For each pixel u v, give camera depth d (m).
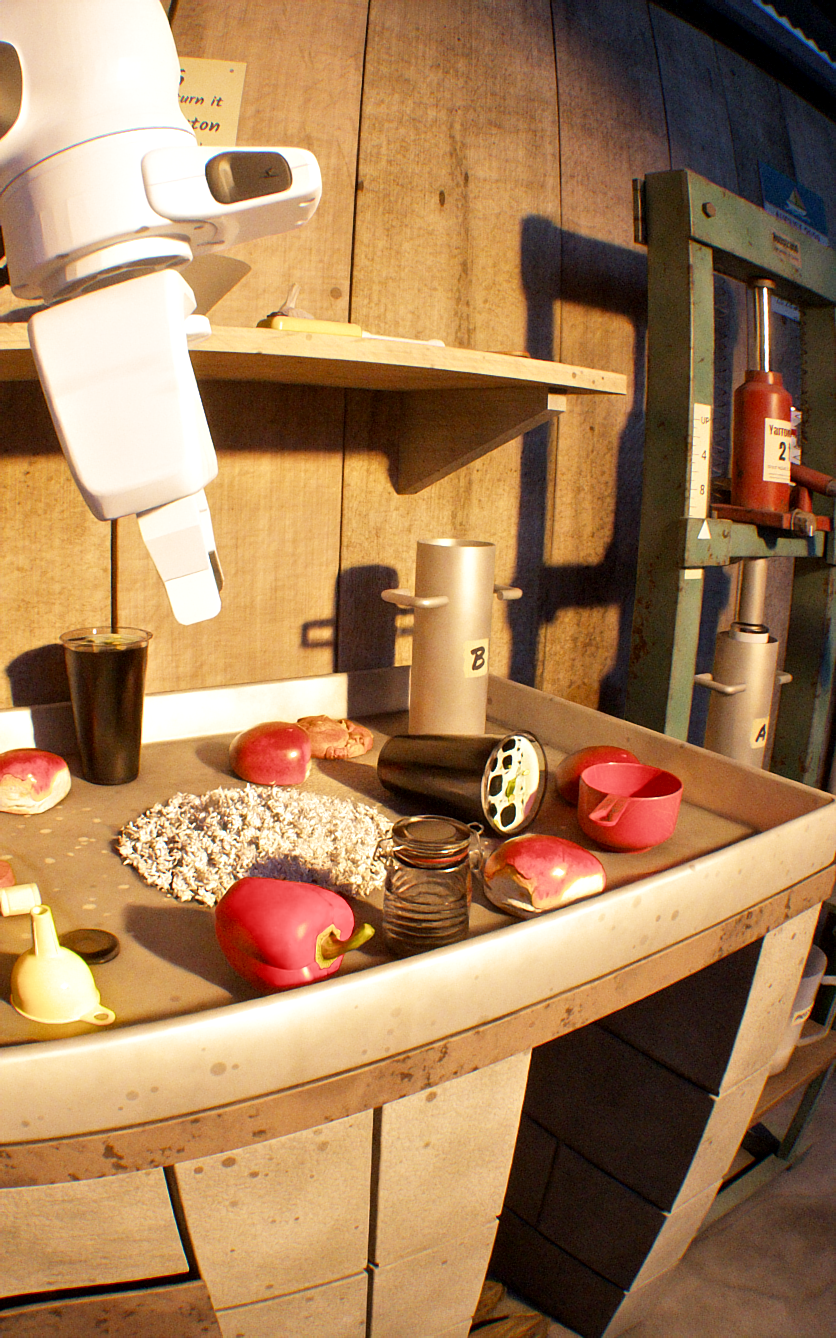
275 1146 0.482
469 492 1.262
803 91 1.896
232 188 0.302
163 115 0.293
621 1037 0.908
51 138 0.277
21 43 0.259
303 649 1.174
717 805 0.893
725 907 0.675
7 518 0.936
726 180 1.441
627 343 1.370
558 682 1.429
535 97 1.177
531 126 1.186
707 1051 0.795
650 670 1.113
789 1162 1.272
